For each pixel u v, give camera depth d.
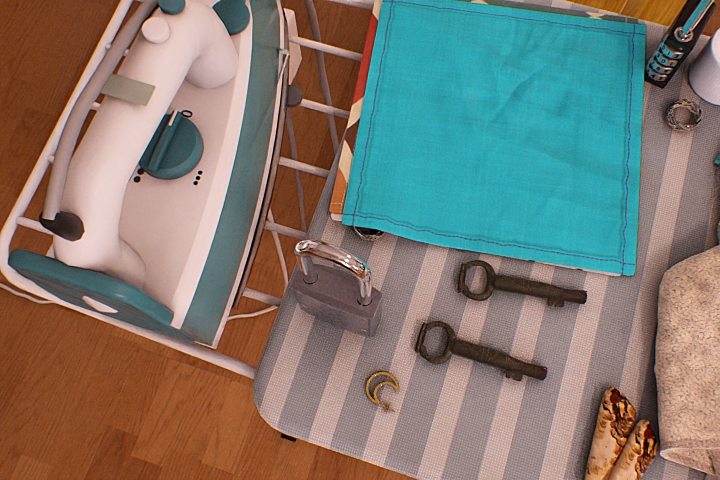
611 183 0.446
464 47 0.481
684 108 0.466
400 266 0.434
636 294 0.426
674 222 0.440
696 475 0.392
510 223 0.438
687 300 0.401
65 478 1.257
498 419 0.403
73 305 0.453
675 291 0.405
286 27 0.507
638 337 0.417
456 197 0.445
